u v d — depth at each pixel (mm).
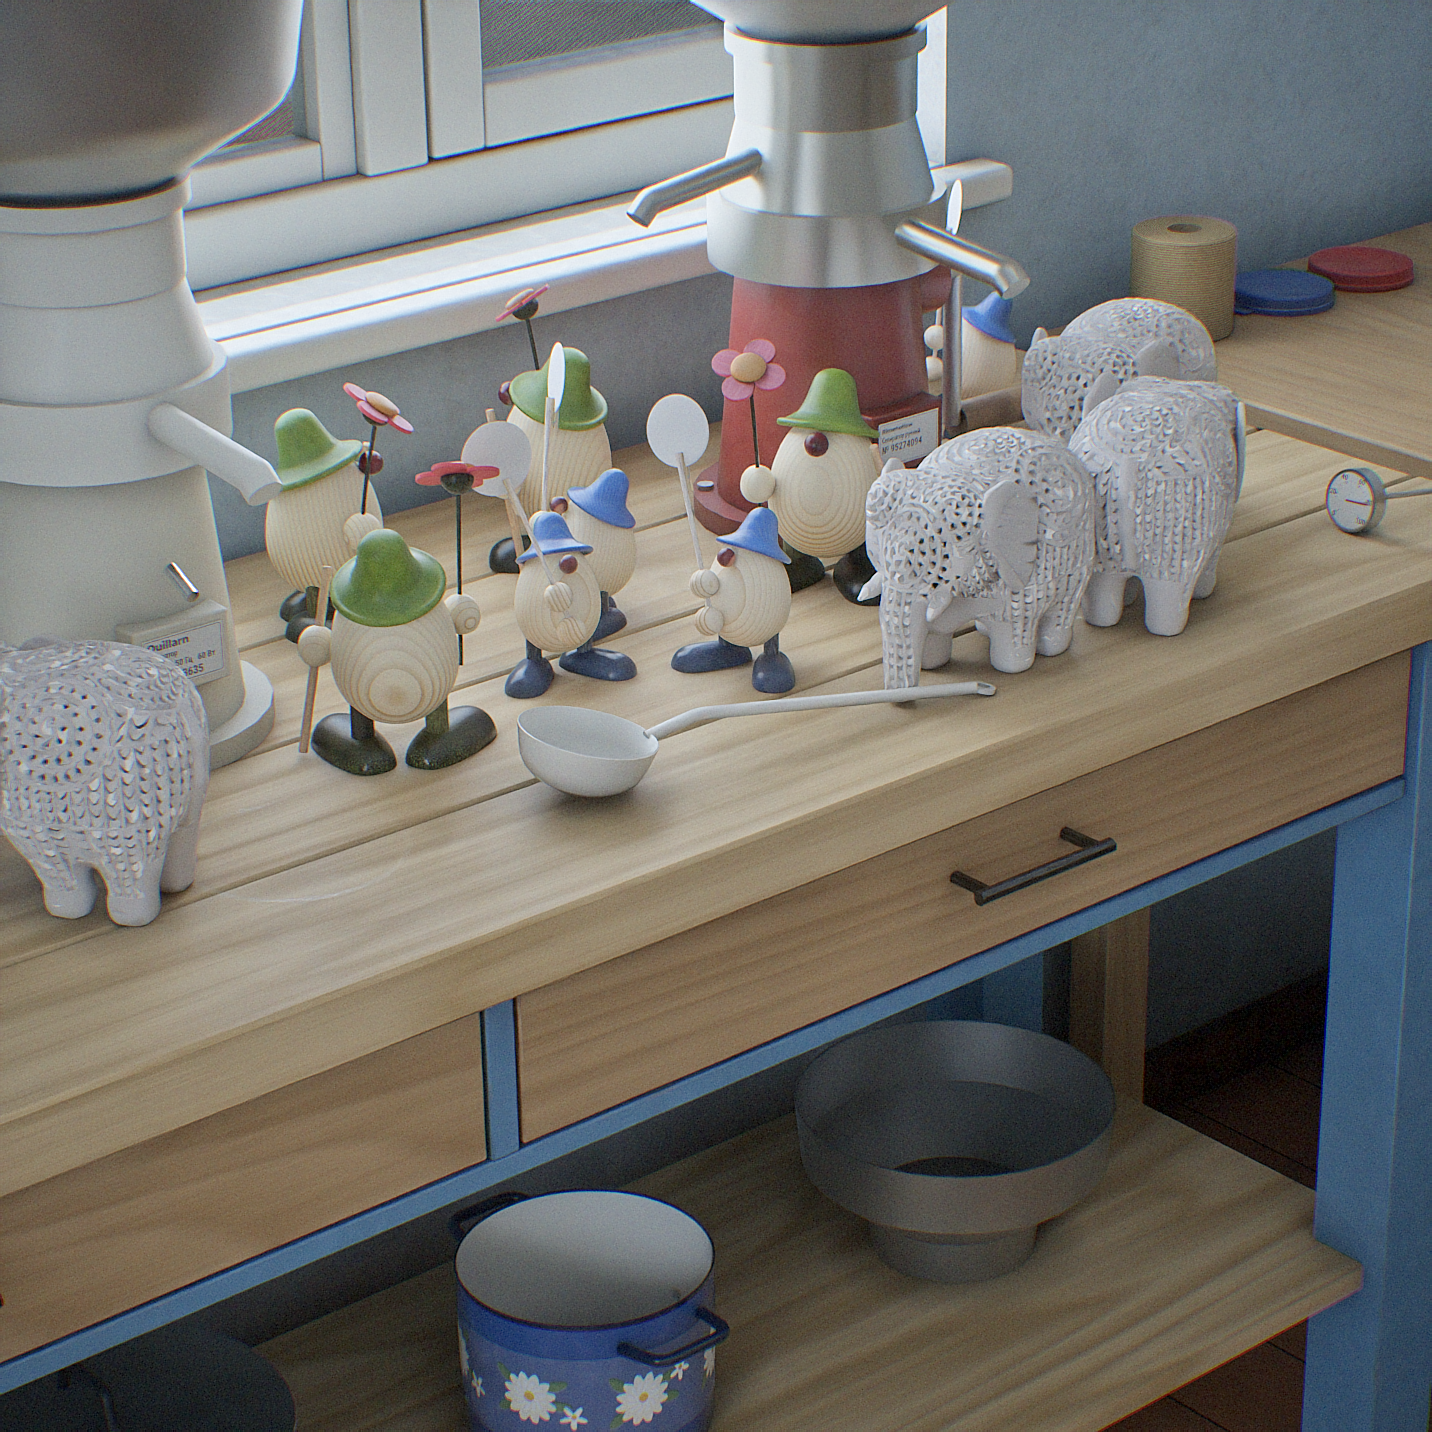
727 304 2717
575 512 2309
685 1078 2139
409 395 2546
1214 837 2398
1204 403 2305
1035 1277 2679
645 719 2196
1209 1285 2664
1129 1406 2547
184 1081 1823
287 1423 2233
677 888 2012
